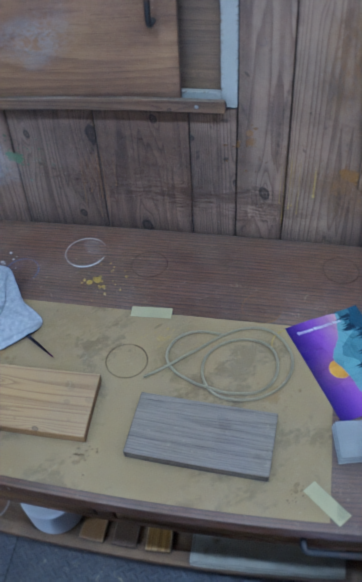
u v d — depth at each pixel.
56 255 1.174
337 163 1.036
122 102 0.989
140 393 0.927
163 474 0.823
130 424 0.886
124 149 1.097
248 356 0.969
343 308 1.035
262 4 0.847
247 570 1.305
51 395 0.908
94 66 0.959
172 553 1.360
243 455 0.820
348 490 0.787
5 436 0.876
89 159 1.128
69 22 0.904
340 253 1.139
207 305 1.057
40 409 0.890
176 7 0.862
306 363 0.950
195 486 0.807
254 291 1.076
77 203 1.216
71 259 1.163
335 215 1.123
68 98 1.000
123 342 1.004
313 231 1.162
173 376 0.948
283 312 1.036
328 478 0.803
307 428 0.865
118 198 1.188
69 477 0.824
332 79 0.919
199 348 0.982
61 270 1.141
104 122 1.059
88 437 0.872
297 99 0.959
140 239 1.196
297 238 1.182
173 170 1.114
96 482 0.817
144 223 1.226
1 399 0.905
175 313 1.046
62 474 0.828
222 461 0.815
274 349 0.977
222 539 1.348
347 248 1.149
